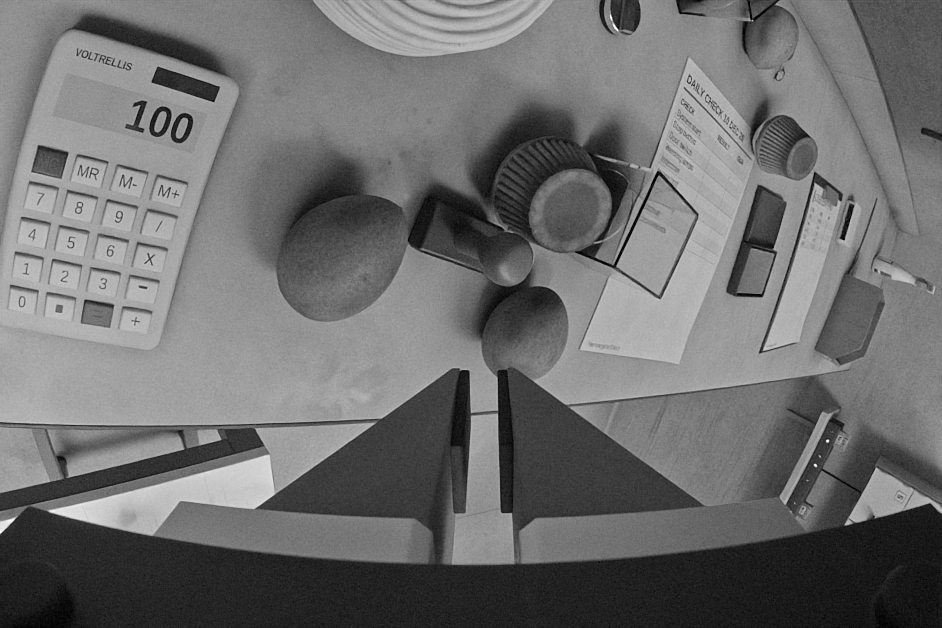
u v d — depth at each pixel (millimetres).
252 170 269
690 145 506
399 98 306
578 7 357
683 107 477
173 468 498
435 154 337
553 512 55
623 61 407
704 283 629
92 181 200
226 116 231
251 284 294
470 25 252
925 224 1341
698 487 2143
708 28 460
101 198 208
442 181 349
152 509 474
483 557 2293
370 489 60
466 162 354
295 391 339
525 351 378
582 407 2294
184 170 230
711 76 491
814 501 1765
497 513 2213
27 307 199
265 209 282
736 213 625
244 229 279
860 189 1013
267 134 266
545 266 441
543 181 317
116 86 191
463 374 111
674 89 461
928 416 1463
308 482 62
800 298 916
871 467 1612
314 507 56
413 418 84
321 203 302
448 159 345
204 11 216
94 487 442
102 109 191
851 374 1708
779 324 880
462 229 349
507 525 2303
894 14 446
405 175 330
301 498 58
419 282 369
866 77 640
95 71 181
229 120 250
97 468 1083
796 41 467
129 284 233
